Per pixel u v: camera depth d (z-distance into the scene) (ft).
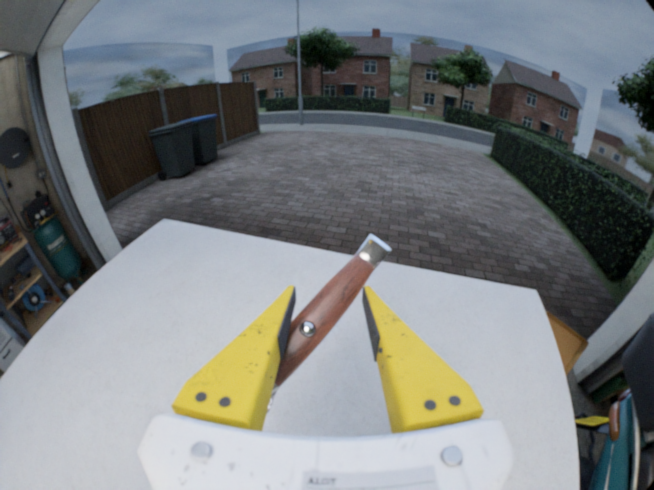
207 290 1.668
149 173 12.319
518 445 0.657
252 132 22.668
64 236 4.388
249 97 20.507
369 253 0.556
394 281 1.733
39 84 2.046
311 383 1.122
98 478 0.460
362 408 0.998
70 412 0.693
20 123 2.467
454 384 0.216
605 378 1.912
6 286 2.754
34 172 3.451
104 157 8.902
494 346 1.190
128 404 0.880
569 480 0.344
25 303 3.013
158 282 1.718
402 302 1.563
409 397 0.210
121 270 1.824
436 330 1.352
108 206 9.782
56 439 0.504
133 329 1.314
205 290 1.667
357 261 0.531
